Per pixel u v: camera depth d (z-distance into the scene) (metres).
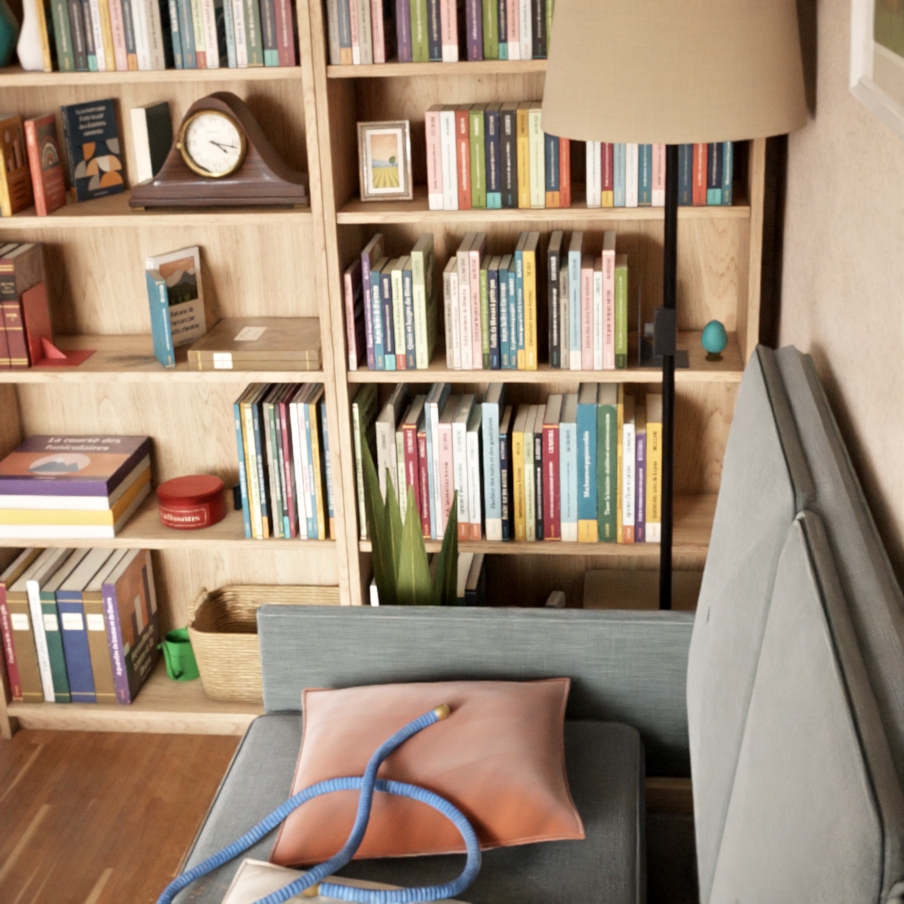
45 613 3.101
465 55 2.695
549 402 2.949
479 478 2.900
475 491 2.893
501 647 2.378
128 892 2.681
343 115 2.773
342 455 2.865
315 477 2.913
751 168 2.607
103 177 2.943
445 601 2.681
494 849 2.039
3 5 2.788
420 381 2.804
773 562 1.623
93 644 3.120
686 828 2.401
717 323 2.764
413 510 2.498
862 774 1.087
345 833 2.004
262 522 2.973
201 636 3.078
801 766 1.235
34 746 3.167
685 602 3.023
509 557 3.217
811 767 1.206
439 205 2.695
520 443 2.847
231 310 3.088
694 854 2.375
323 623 2.401
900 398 1.533
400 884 1.980
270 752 2.318
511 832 1.980
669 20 2.080
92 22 2.649
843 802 1.101
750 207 2.625
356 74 2.611
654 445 2.816
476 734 2.137
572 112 2.189
